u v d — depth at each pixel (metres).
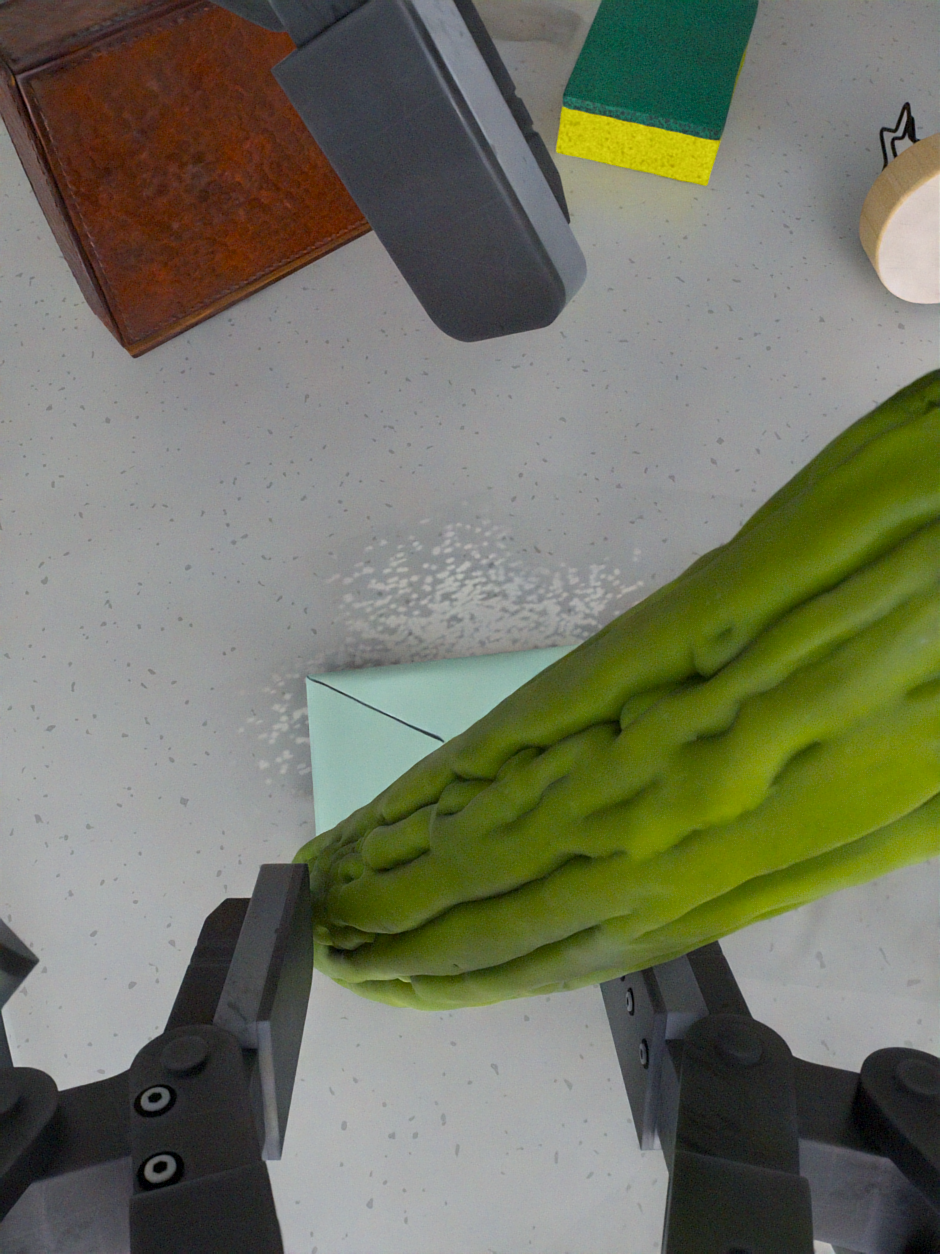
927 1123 0.095
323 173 0.293
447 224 0.106
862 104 0.362
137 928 0.231
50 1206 0.094
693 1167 0.084
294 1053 0.129
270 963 0.119
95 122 0.234
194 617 0.266
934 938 0.234
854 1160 0.098
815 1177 0.100
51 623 0.264
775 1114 0.096
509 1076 0.219
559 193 0.109
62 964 0.227
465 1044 0.222
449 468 0.288
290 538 0.277
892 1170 0.097
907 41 0.379
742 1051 0.102
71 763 0.248
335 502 0.282
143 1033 0.221
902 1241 0.099
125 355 0.303
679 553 0.277
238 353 0.305
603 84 0.327
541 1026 0.224
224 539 0.276
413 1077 0.218
